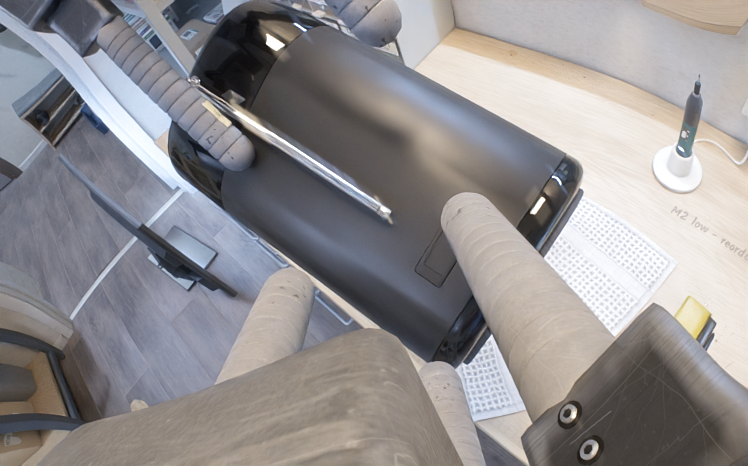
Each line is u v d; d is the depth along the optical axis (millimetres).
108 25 169
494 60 846
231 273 1934
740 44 508
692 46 560
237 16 217
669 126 661
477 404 541
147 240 1629
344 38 215
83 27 166
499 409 531
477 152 180
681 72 618
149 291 2024
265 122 207
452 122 186
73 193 2690
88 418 1755
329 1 137
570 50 773
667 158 622
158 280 2042
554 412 54
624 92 720
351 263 198
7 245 2729
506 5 795
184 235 2121
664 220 590
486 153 179
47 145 3296
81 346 1987
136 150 2078
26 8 159
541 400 57
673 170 601
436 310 184
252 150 205
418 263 185
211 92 210
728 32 454
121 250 2229
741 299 494
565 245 605
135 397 1747
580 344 59
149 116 1927
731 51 520
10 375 1708
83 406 1797
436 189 181
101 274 2187
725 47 522
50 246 2503
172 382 1736
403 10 801
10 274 2122
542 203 170
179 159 235
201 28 1349
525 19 791
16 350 1835
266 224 217
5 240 2773
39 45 1487
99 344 1955
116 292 2089
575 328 63
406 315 192
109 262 2216
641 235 587
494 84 813
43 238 2585
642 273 561
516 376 66
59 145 3173
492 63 843
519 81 799
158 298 1985
